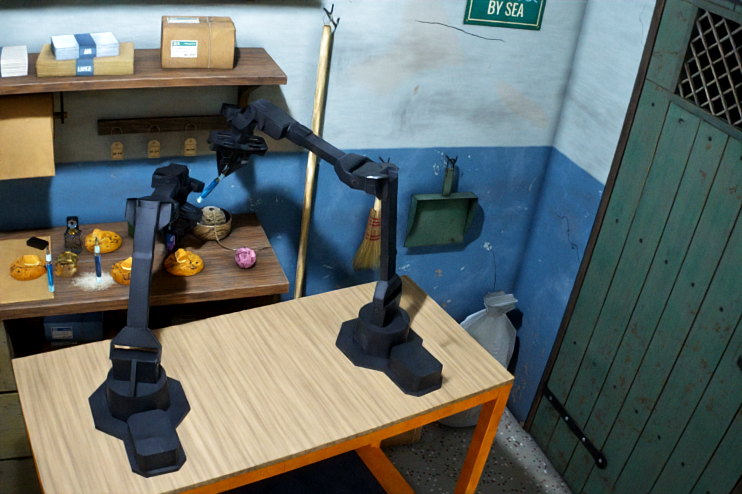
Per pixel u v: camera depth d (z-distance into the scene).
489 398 1.659
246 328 1.700
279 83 1.638
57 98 1.698
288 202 2.118
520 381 2.666
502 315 2.482
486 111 2.200
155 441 1.277
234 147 1.637
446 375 1.646
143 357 1.348
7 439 1.740
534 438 2.602
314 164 2.026
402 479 2.202
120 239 1.836
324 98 1.980
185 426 1.394
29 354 1.966
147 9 1.669
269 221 2.128
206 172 1.968
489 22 2.031
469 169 2.296
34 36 1.594
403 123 2.116
